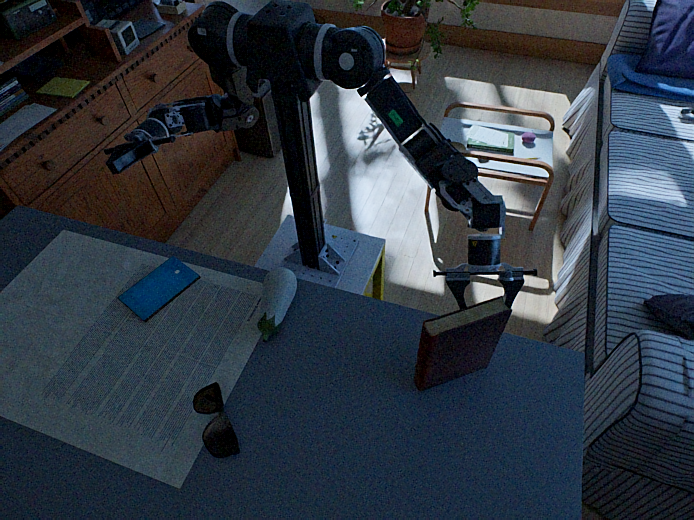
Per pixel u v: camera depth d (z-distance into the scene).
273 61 0.893
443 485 0.795
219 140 2.336
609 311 1.403
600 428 1.146
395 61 2.820
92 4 1.747
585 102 2.503
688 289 1.433
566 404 0.879
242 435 0.862
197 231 2.225
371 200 2.323
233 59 0.932
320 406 0.892
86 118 1.556
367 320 1.015
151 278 1.102
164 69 1.840
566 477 0.796
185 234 2.215
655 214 1.643
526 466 0.810
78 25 1.533
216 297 1.068
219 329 1.012
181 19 1.854
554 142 2.577
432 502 0.778
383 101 0.874
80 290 1.095
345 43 0.832
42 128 1.401
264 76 0.927
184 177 2.145
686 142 1.923
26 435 0.876
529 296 1.916
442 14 3.226
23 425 0.888
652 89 2.107
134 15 1.895
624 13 2.245
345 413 0.882
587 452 1.205
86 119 1.557
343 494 0.791
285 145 1.086
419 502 0.779
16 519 0.783
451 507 0.772
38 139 1.406
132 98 1.723
